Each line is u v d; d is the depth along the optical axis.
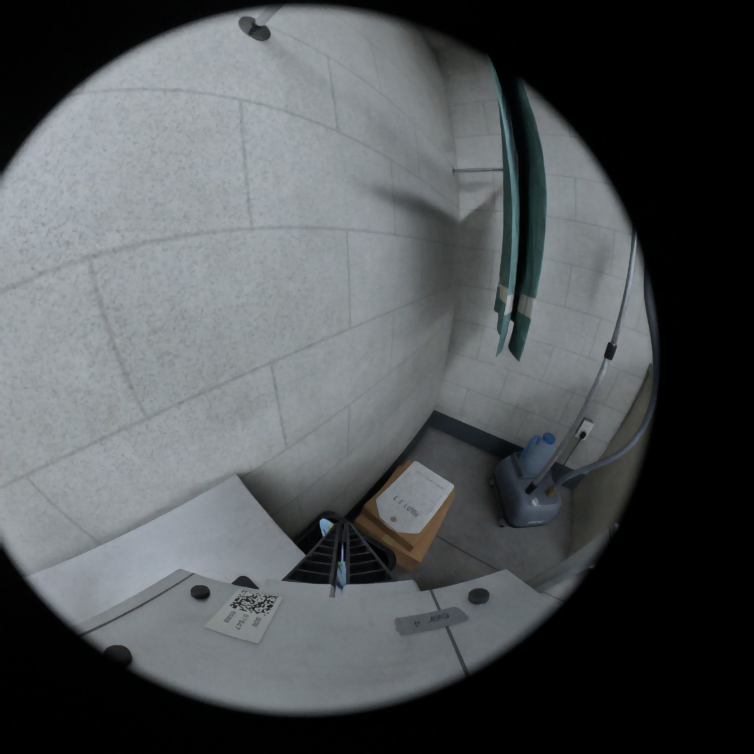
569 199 0.423
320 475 0.583
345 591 0.055
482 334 1.017
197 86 0.140
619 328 0.276
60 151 0.088
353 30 0.190
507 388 0.975
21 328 0.121
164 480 0.280
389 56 0.279
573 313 0.594
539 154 0.126
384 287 0.525
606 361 0.331
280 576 0.196
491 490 0.916
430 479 0.878
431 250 0.683
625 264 0.312
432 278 0.744
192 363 0.273
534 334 0.786
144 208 0.177
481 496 0.906
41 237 0.112
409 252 0.571
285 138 0.245
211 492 0.309
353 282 0.440
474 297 0.987
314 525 0.633
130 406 0.228
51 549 0.147
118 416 0.219
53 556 0.147
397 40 0.264
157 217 0.190
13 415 0.122
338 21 0.161
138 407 0.236
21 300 0.115
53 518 0.157
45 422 0.153
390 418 0.814
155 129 0.143
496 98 0.401
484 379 1.078
